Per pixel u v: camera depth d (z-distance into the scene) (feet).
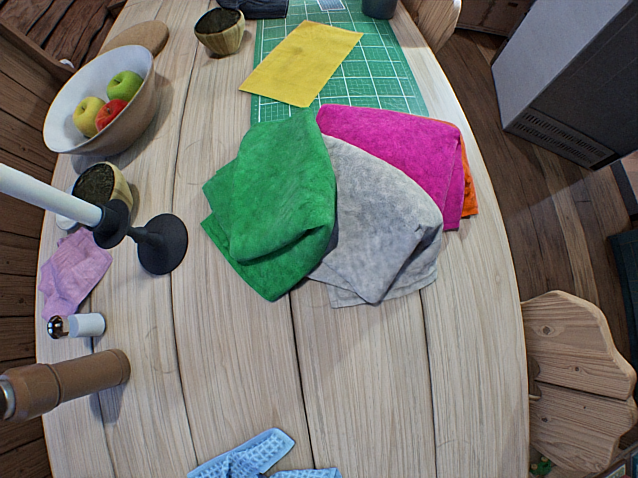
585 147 3.485
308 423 0.896
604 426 0.580
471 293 1.011
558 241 3.639
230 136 1.177
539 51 2.840
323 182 0.865
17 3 1.445
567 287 3.448
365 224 0.923
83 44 2.608
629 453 1.539
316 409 0.908
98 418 0.854
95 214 0.614
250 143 1.081
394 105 1.212
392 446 0.866
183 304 0.997
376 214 0.879
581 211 3.787
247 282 1.008
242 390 0.922
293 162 0.955
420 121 0.949
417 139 0.925
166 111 1.230
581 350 0.733
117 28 1.508
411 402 0.911
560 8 2.236
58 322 0.705
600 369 0.640
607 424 0.570
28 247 1.869
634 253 3.047
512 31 3.551
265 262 0.996
